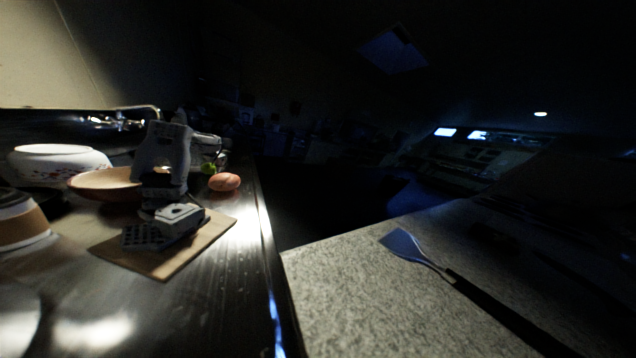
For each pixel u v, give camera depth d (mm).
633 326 238
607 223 794
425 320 189
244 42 2051
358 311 182
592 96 2013
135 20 682
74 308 139
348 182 2806
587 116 2582
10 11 321
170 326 141
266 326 156
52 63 395
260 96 2564
